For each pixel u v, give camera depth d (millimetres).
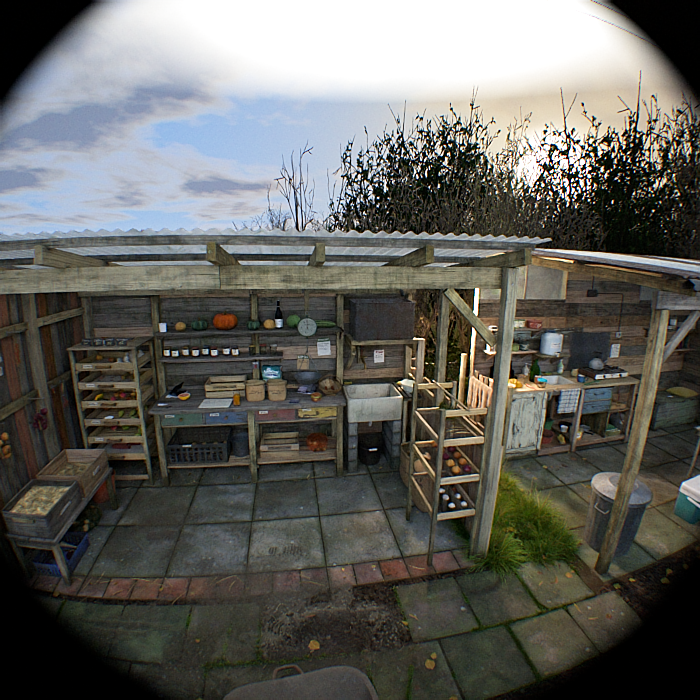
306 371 4175
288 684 1289
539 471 3881
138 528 2907
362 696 1271
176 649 1875
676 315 4759
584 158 7355
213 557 2663
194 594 2305
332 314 4100
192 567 2546
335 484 3687
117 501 3236
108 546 2658
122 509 3130
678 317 4907
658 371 2110
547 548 2687
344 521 3139
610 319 4677
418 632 2077
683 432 4589
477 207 5651
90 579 2301
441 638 2030
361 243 1953
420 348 3849
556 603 2213
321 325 3851
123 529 2874
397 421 3867
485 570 2565
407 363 4284
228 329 3681
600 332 4678
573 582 2375
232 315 3694
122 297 3690
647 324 4814
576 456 4160
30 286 1839
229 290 3749
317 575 2539
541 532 2889
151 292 3621
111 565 2468
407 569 2603
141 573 2434
